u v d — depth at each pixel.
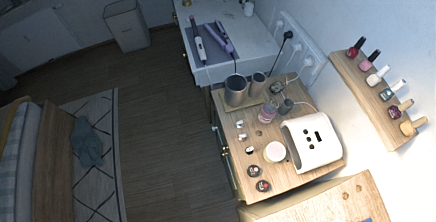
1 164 0.773
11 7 1.137
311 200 0.465
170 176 1.316
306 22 0.658
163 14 1.957
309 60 0.634
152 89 1.689
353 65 0.418
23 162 0.864
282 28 0.771
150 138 1.459
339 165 0.602
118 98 1.650
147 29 1.913
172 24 2.106
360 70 0.410
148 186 1.278
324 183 0.672
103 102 1.627
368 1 0.371
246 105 0.712
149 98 1.642
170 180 1.301
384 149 0.441
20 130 0.907
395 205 0.408
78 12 1.552
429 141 0.298
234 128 0.682
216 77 0.911
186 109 1.582
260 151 0.639
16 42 1.389
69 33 1.615
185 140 1.450
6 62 1.591
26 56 1.583
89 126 1.461
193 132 1.481
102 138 1.453
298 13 0.686
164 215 1.181
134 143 1.439
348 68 0.412
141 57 1.896
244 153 0.637
